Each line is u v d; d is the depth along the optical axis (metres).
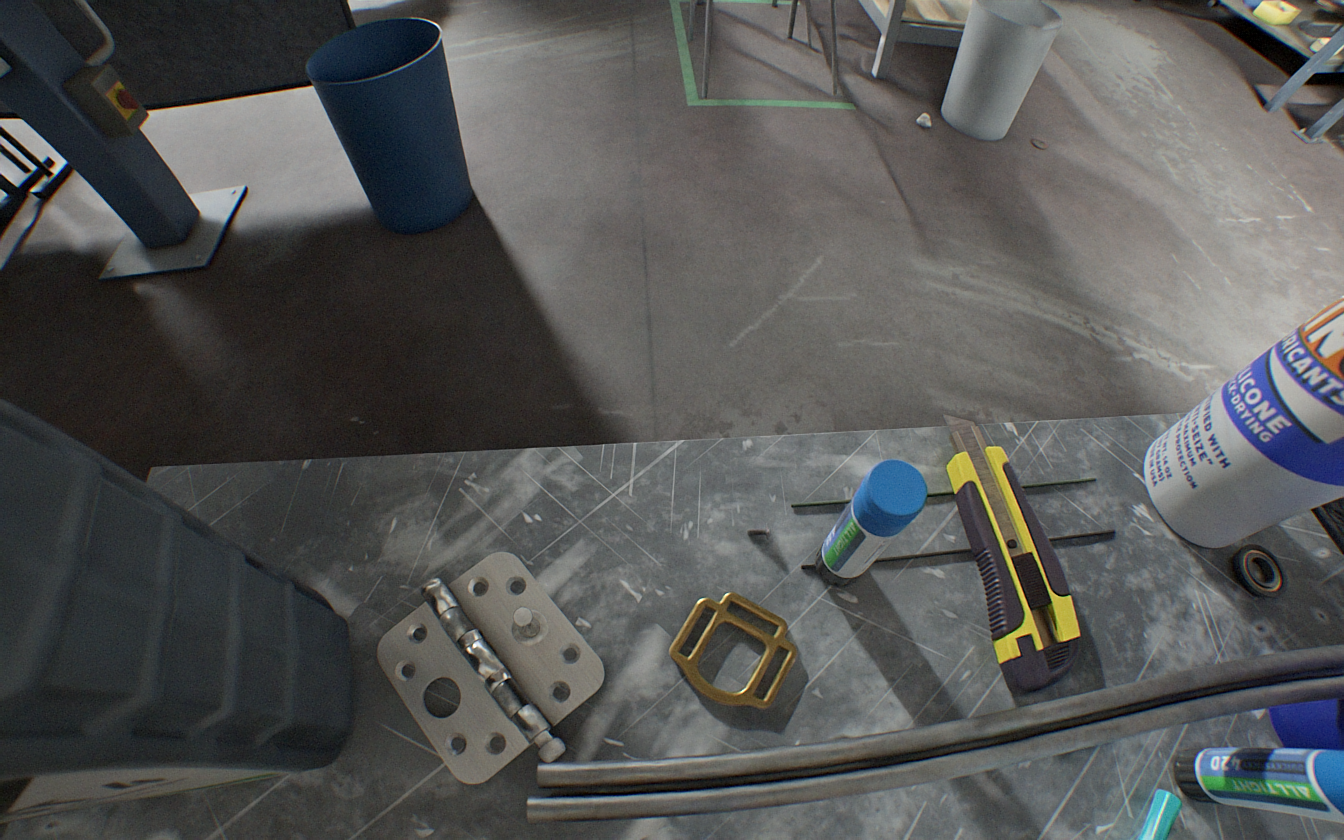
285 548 0.314
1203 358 1.509
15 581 0.112
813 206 1.733
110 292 1.547
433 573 0.311
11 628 0.110
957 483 0.335
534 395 1.380
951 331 1.509
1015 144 1.986
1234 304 1.633
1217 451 0.286
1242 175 2.026
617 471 0.344
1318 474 0.244
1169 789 0.256
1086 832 0.248
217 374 1.397
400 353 1.434
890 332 1.499
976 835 0.250
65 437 0.141
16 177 1.843
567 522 0.328
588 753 0.270
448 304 1.514
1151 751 0.266
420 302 1.517
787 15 2.428
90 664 0.126
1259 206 1.922
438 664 0.284
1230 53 2.630
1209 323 1.583
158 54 1.524
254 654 0.195
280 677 0.208
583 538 0.324
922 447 0.356
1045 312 1.561
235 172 1.832
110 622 0.133
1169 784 0.258
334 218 1.690
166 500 0.179
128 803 0.243
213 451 1.285
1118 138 2.085
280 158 1.863
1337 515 0.332
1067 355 1.487
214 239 1.634
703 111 1.976
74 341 1.450
